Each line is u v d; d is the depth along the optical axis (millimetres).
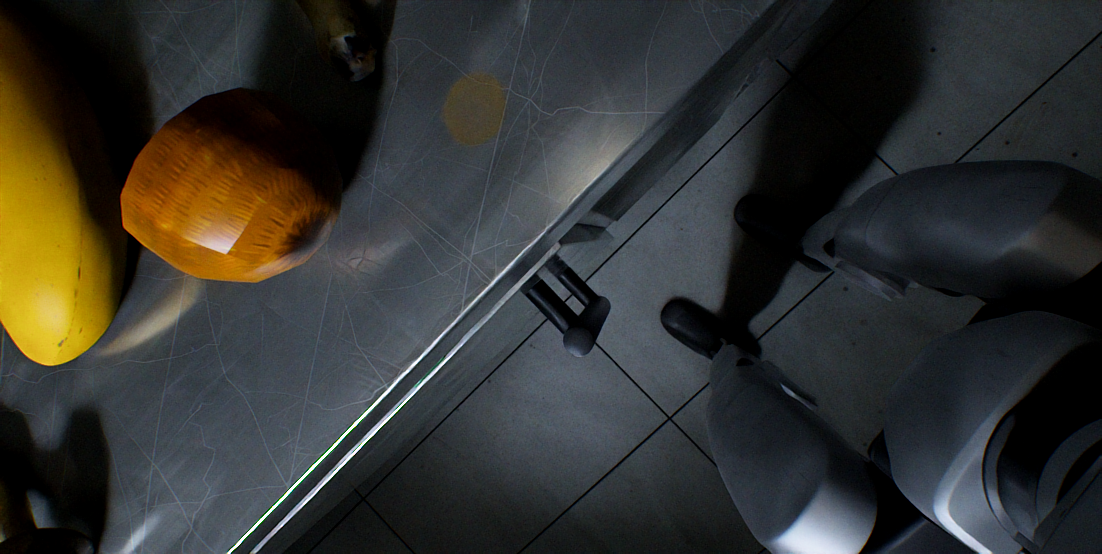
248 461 197
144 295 199
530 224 175
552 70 171
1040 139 943
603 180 176
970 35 949
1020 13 935
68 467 210
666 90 166
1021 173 358
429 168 179
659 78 166
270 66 185
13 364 210
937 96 963
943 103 962
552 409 1110
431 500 1165
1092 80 925
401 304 184
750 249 1029
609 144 170
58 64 178
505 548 1147
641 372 1077
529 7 171
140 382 202
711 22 163
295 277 189
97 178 176
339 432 191
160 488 204
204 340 197
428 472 1161
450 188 179
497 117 175
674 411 1073
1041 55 934
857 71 980
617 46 167
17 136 163
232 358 195
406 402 358
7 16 173
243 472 198
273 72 185
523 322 751
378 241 184
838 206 1001
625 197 630
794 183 1009
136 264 199
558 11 169
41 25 198
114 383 204
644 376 1077
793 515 368
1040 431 263
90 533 210
